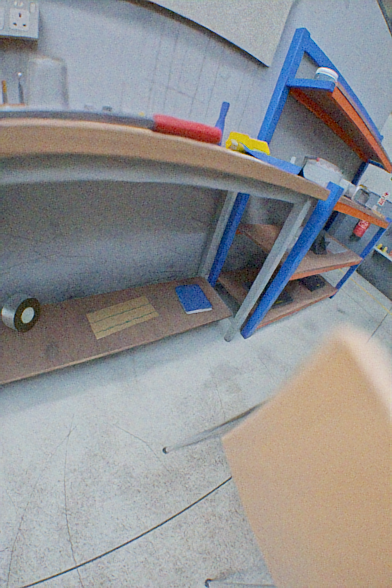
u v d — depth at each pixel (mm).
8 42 235
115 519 478
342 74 686
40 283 785
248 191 472
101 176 290
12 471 469
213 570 419
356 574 54
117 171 298
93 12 273
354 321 1723
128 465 616
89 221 731
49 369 618
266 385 1015
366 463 64
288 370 1122
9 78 296
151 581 366
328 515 81
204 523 529
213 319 1006
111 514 486
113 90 454
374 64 680
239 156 347
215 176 398
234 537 507
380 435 60
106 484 549
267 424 161
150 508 531
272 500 154
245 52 503
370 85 788
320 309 1695
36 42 268
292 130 854
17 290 738
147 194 781
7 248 607
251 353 1148
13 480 452
